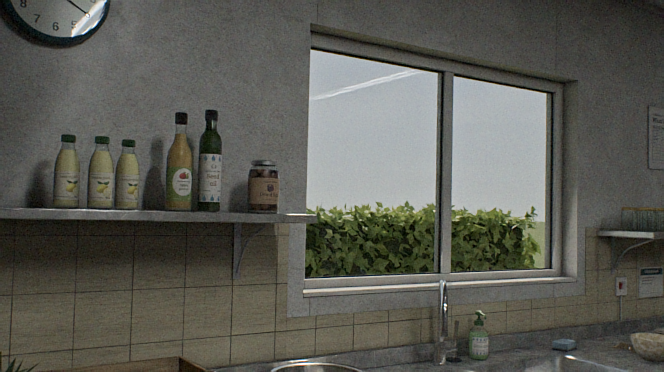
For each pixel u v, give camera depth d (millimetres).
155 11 1825
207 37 1908
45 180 1657
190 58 1878
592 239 2886
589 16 2917
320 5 2126
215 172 1719
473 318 2471
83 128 1711
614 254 2964
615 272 2973
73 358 1681
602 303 2914
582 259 2848
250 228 1967
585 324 2848
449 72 2546
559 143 2897
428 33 2385
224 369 1892
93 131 1724
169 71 1843
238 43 1963
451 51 2446
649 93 3165
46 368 1645
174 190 1660
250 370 1938
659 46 3223
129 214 1504
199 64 1893
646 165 3136
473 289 2479
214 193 1716
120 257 1752
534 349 2569
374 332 2213
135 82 1789
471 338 2364
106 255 1732
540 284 2691
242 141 1962
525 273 2753
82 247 1699
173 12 1853
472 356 2357
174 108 1848
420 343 2328
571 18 2846
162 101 1829
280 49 2042
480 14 2536
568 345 2535
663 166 3203
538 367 2424
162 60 1832
